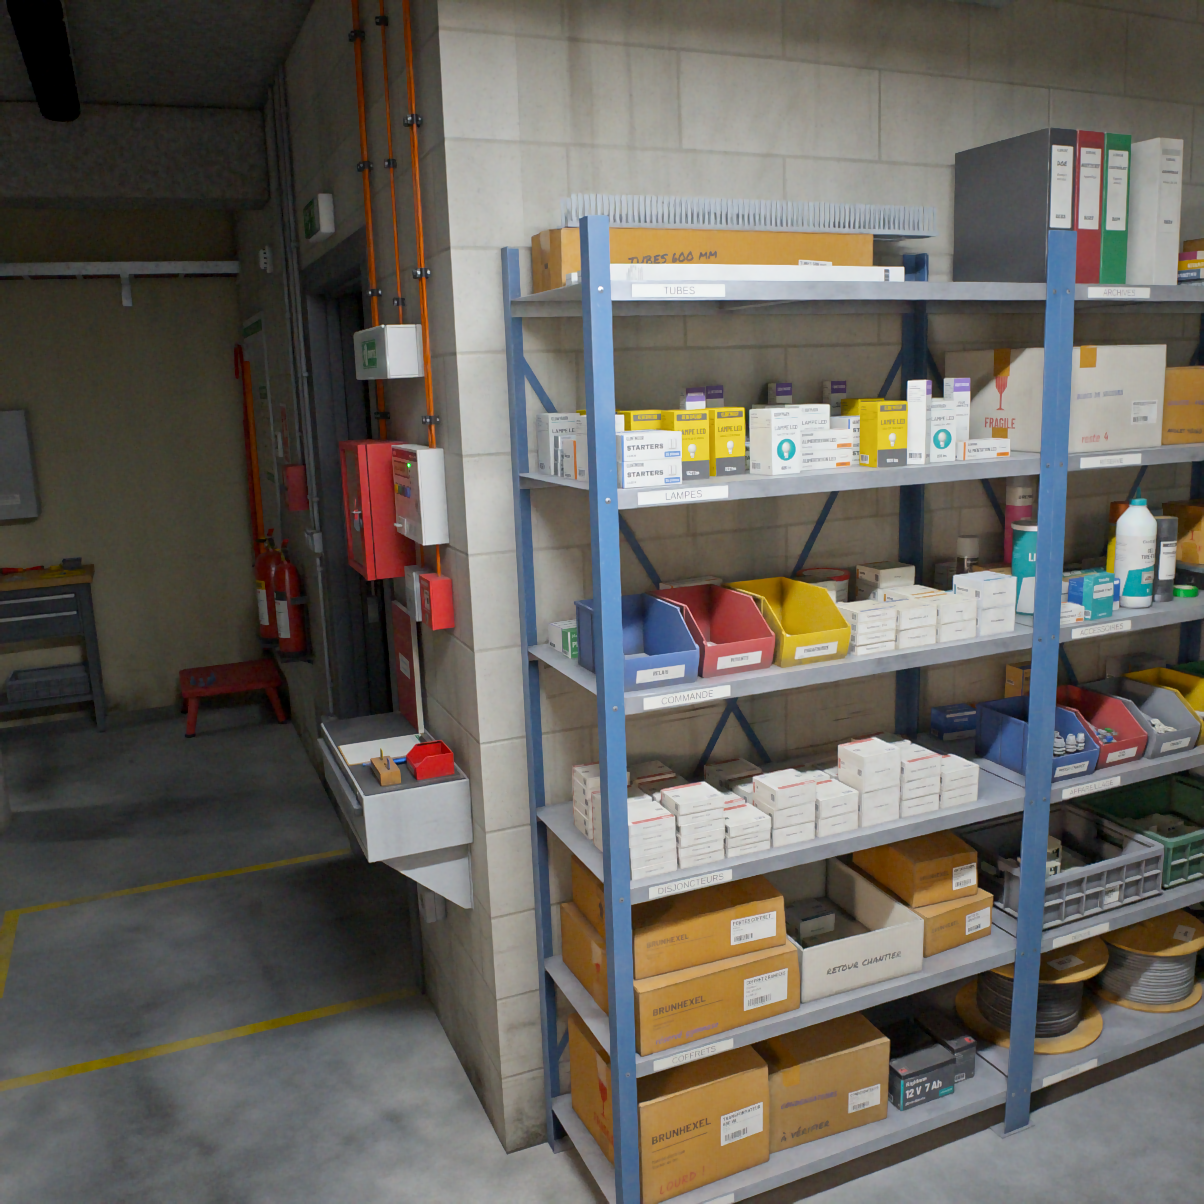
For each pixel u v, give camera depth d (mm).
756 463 2026
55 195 4077
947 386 2261
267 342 4978
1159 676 2810
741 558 2466
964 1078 2514
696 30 2208
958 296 2033
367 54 2562
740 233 2124
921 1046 2512
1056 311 2127
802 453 2060
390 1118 2639
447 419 2250
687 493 1881
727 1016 2135
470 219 2098
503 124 2090
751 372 2394
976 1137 2493
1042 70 2559
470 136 2070
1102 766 2458
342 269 3062
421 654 2718
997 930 2481
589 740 2396
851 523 2567
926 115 2455
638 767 2281
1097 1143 2450
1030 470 2174
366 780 2415
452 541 2320
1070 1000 2640
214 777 5027
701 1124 2184
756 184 2320
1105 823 2725
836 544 2560
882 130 2417
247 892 3865
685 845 2041
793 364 2432
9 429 5440
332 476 3855
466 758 2418
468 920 2578
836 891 2611
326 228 3139
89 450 5815
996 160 2321
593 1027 2172
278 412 4870
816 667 2052
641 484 1867
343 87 2853
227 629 6262
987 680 2819
